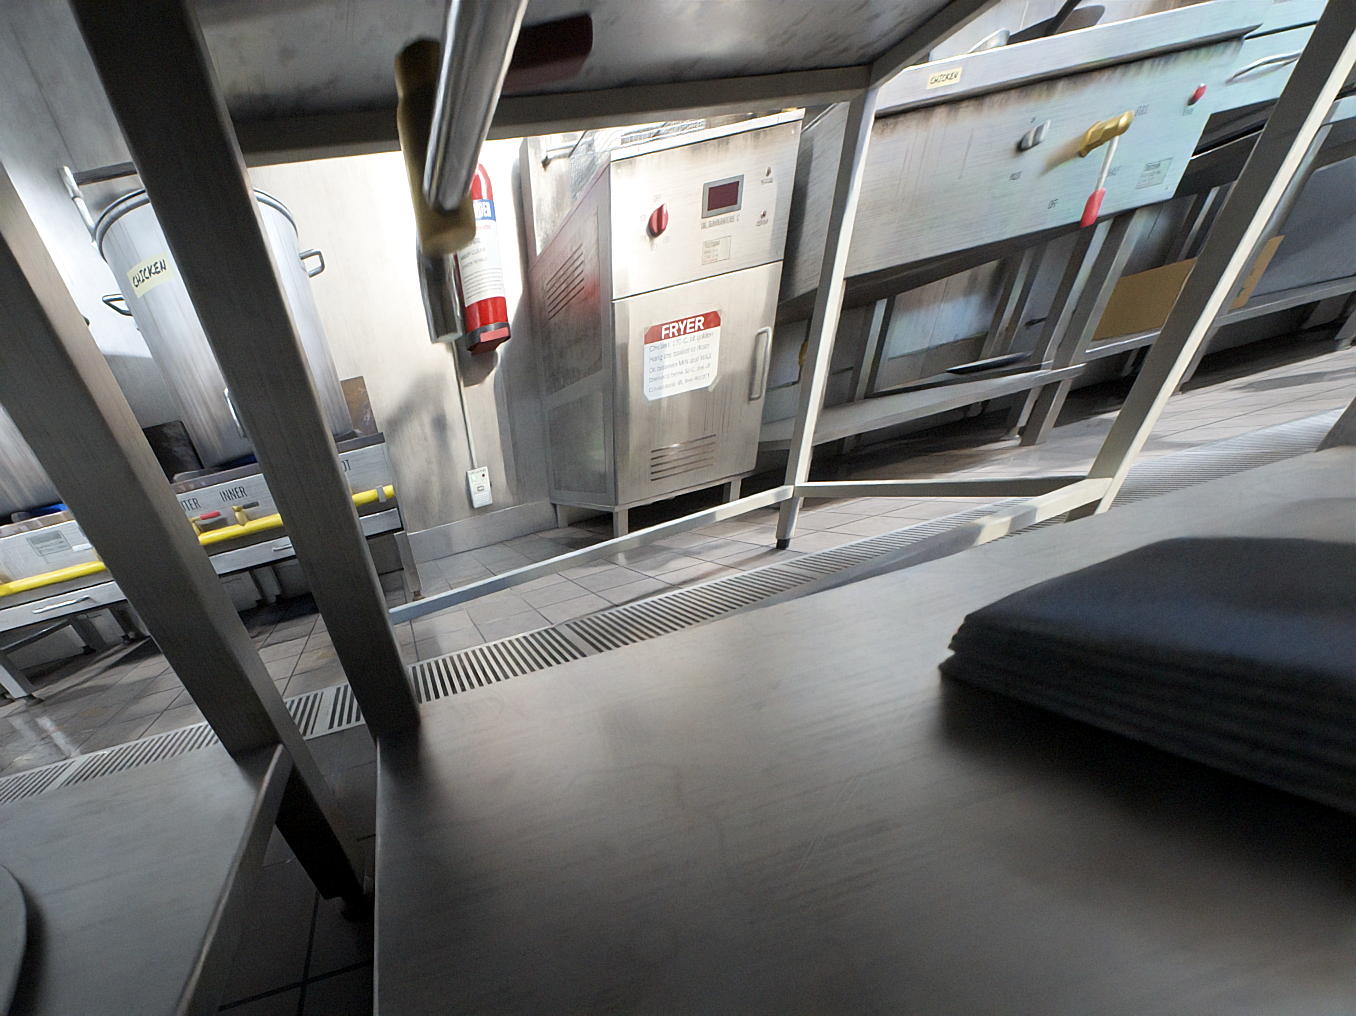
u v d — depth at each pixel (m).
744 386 1.158
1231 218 0.439
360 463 1.069
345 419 1.195
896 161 0.885
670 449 1.204
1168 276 1.408
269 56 0.401
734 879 0.156
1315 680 0.129
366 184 1.240
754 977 0.129
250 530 1.066
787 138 0.932
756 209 0.982
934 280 1.407
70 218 1.171
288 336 0.188
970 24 1.306
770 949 0.135
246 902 0.197
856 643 0.268
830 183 0.921
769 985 0.127
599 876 0.169
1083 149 0.929
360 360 1.434
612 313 1.036
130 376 1.350
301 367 0.194
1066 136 0.917
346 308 1.364
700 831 0.177
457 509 1.721
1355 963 0.105
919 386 1.585
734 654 0.288
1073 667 0.178
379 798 0.240
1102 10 0.915
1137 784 0.154
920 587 0.311
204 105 0.153
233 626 0.263
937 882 0.141
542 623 0.920
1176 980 0.109
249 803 0.237
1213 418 1.128
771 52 0.553
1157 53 0.871
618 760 0.224
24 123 1.082
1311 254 1.552
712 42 0.514
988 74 0.831
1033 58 0.831
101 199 1.165
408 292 1.372
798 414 0.864
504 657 0.813
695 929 0.145
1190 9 0.838
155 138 0.155
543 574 0.818
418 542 1.751
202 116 0.155
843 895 0.144
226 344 0.186
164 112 0.153
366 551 0.244
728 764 0.205
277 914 0.419
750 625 0.318
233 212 0.167
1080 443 1.197
